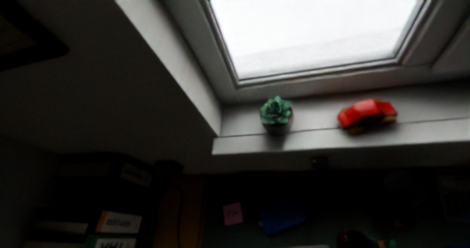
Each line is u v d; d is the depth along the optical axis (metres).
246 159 0.728
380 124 0.458
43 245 0.606
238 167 0.816
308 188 0.773
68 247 0.581
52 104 0.464
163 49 0.339
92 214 0.892
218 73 0.498
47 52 0.302
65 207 0.699
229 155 0.546
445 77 0.472
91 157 0.723
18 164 0.663
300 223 0.707
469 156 0.612
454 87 0.470
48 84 0.399
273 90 0.544
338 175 0.768
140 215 0.768
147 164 0.843
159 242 0.817
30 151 0.698
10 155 0.645
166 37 0.351
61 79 0.384
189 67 0.429
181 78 0.390
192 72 0.441
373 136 0.462
